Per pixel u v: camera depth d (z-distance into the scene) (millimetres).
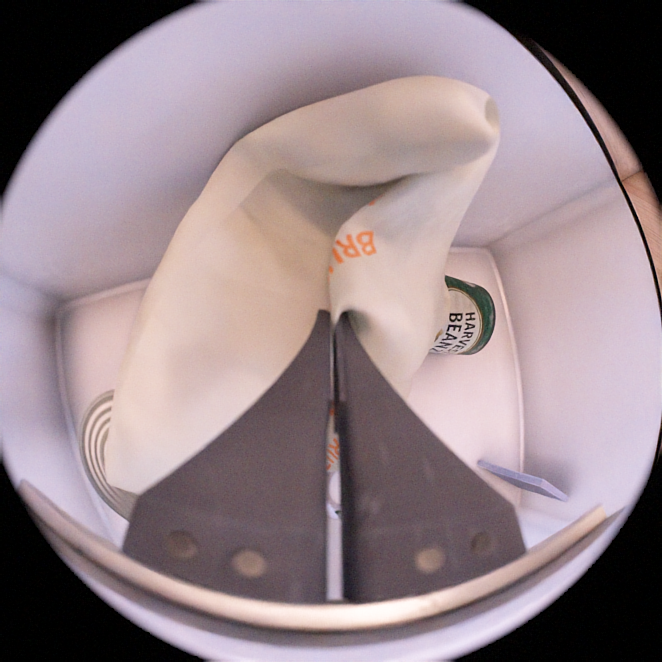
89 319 161
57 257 93
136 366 70
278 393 55
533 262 242
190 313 82
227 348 93
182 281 82
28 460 67
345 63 53
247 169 93
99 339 163
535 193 150
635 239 98
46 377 119
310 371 63
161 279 78
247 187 97
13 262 63
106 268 137
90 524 104
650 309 95
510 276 283
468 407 256
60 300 141
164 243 142
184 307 81
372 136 51
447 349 200
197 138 73
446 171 68
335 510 197
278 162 82
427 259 106
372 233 90
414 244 97
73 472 117
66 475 106
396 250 97
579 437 185
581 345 190
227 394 91
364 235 89
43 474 78
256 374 99
